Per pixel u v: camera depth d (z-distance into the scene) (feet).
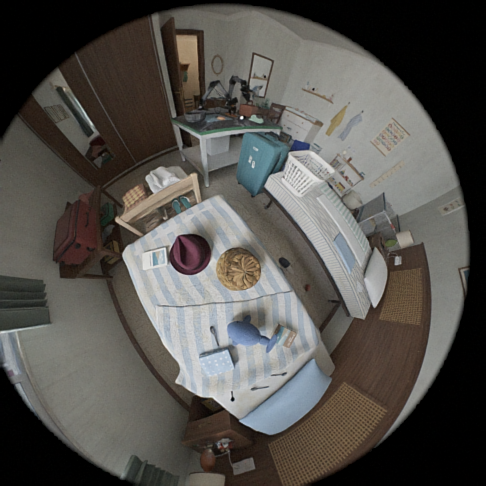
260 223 4.098
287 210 3.098
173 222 2.175
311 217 2.509
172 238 2.112
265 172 2.953
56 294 1.071
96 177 3.529
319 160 2.257
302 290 3.448
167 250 2.040
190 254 1.767
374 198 3.423
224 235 2.176
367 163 2.836
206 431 0.816
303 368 1.305
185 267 1.681
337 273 2.380
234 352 1.573
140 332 2.788
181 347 1.551
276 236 3.982
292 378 1.282
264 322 1.748
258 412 0.947
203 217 2.269
